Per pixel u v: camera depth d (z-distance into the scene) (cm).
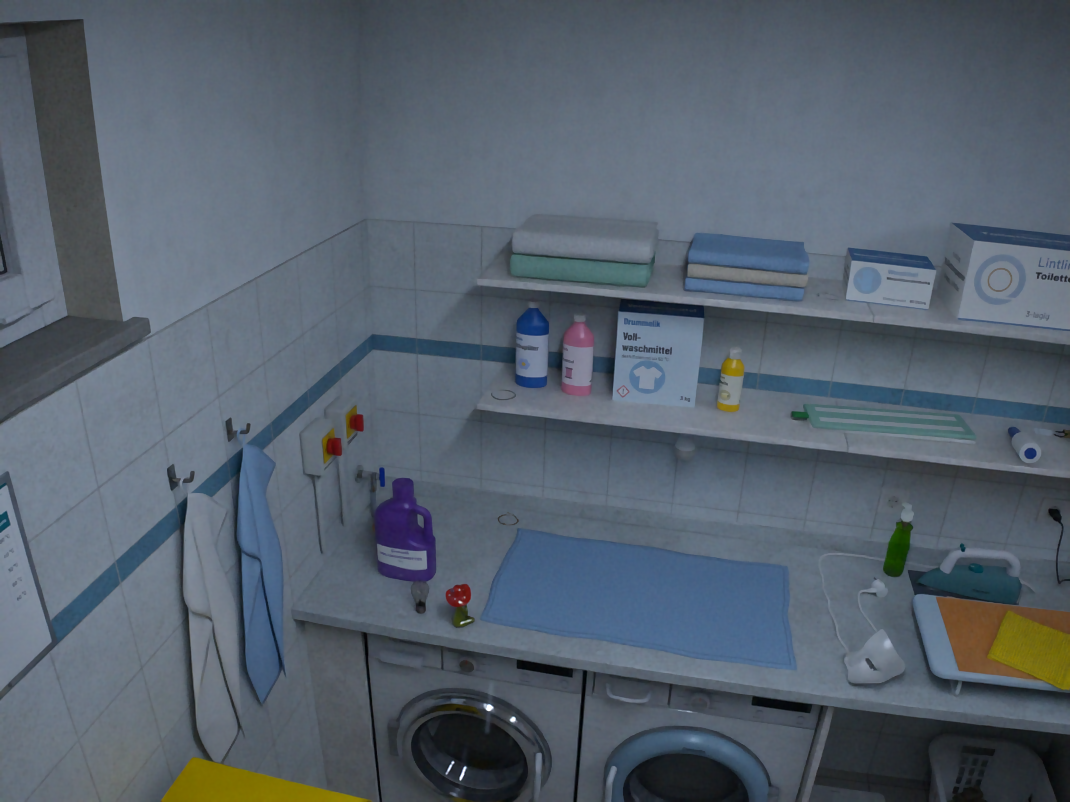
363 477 256.0
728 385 220.4
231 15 161.2
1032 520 234.9
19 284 129.0
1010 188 201.6
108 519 143.1
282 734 222.1
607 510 262.1
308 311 212.1
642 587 232.5
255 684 199.6
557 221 217.5
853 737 280.2
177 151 151.2
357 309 242.8
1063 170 196.7
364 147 233.6
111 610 146.0
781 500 249.7
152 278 149.2
